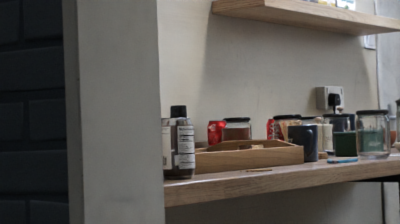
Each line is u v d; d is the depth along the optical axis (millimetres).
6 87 1217
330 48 3103
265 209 2702
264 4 2387
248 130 2241
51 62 1153
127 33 1178
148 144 1204
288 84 2852
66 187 1133
